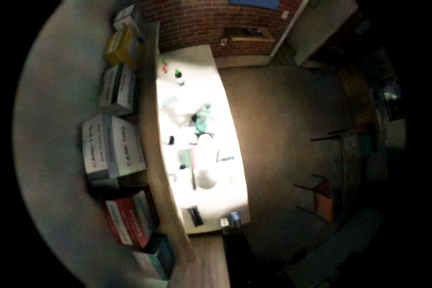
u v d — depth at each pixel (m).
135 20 0.350
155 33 0.488
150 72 0.445
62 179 0.142
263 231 1.569
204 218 0.813
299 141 1.814
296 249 1.442
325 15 0.852
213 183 0.824
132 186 0.353
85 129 0.215
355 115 1.779
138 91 0.426
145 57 0.459
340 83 2.087
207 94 0.959
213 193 0.847
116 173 0.227
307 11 1.161
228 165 0.879
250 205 1.657
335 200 1.603
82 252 0.091
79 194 0.183
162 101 0.946
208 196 0.843
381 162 1.025
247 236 1.559
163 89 0.965
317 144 1.808
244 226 1.595
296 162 1.759
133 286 0.140
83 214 0.166
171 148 0.894
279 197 1.670
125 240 0.200
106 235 0.205
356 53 1.079
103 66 0.351
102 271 0.099
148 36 0.486
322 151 1.787
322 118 1.892
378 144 1.044
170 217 0.361
